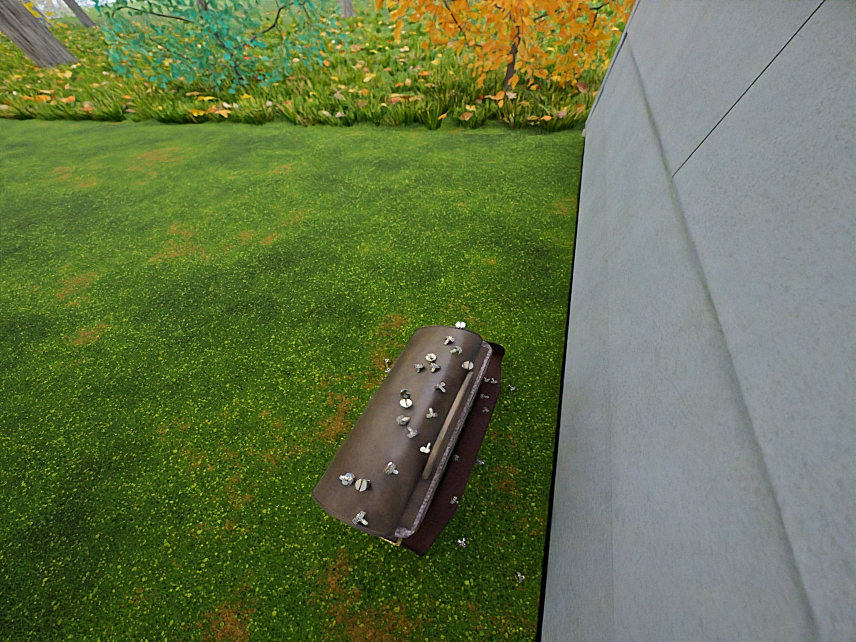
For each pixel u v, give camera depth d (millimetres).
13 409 725
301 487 573
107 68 4230
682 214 390
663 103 557
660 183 483
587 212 933
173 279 1015
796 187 230
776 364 201
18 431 686
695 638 203
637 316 416
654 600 243
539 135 1638
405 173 1435
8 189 1617
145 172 1651
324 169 1525
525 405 650
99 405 717
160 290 982
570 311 762
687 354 298
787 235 224
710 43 450
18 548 537
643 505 289
